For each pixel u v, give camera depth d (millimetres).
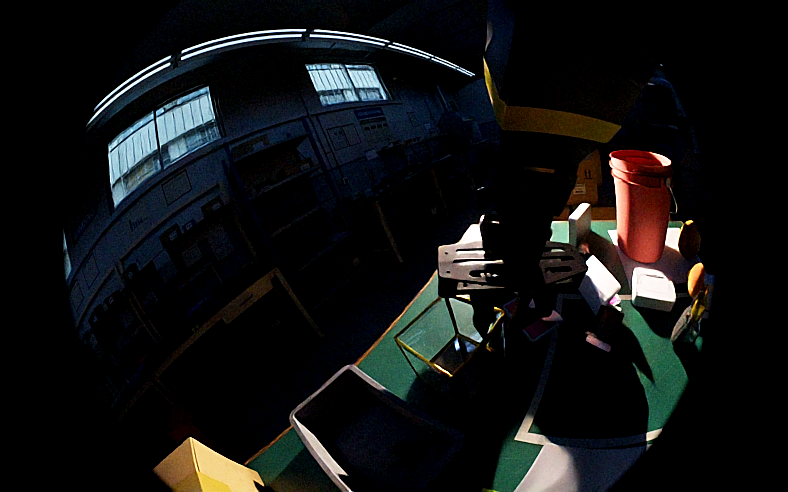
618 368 119
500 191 142
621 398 82
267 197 1928
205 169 1404
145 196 916
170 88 796
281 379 1300
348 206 2278
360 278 2357
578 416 112
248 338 1730
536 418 148
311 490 128
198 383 1193
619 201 234
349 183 2664
